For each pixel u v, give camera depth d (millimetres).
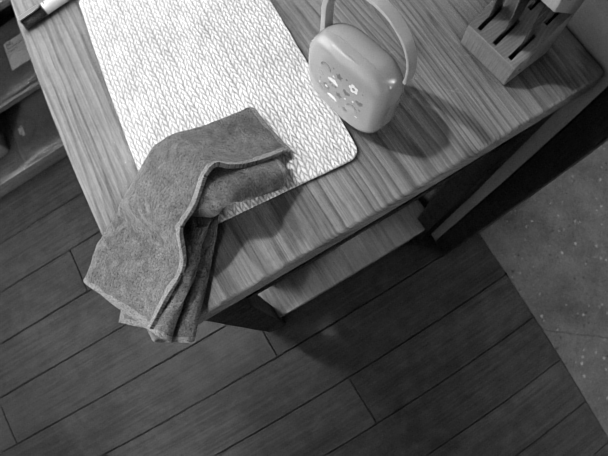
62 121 428
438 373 1115
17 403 1110
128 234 384
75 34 456
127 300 369
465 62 434
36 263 1211
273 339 1147
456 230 1028
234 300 396
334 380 1117
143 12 454
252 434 1091
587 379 1095
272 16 447
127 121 420
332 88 373
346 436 1081
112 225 390
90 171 413
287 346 1142
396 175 405
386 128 417
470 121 417
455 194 821
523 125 420
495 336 1134
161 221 351
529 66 432
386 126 417
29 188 1270
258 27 444
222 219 393
